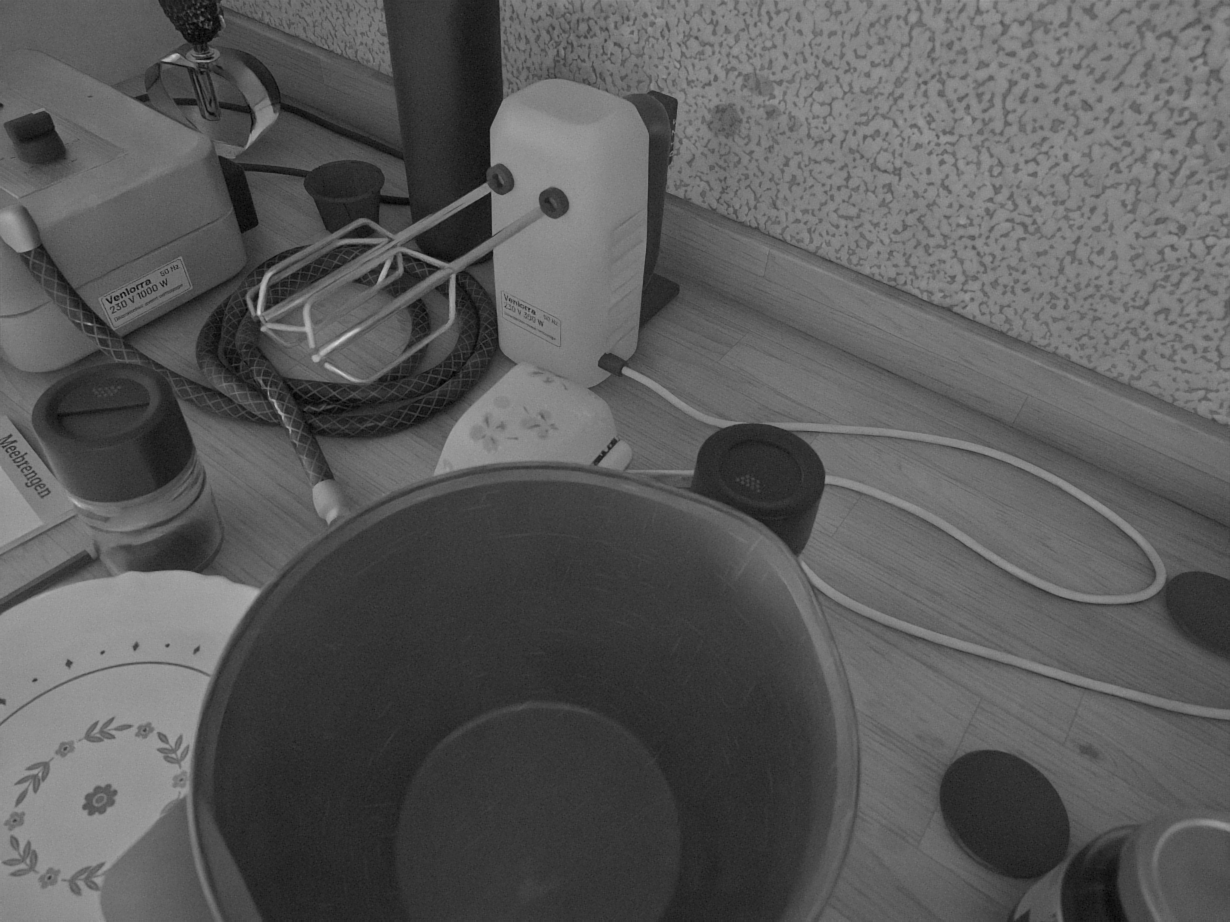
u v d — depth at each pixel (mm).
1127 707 444
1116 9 429
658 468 539
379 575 357
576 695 418
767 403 584
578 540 382
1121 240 488
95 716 403
